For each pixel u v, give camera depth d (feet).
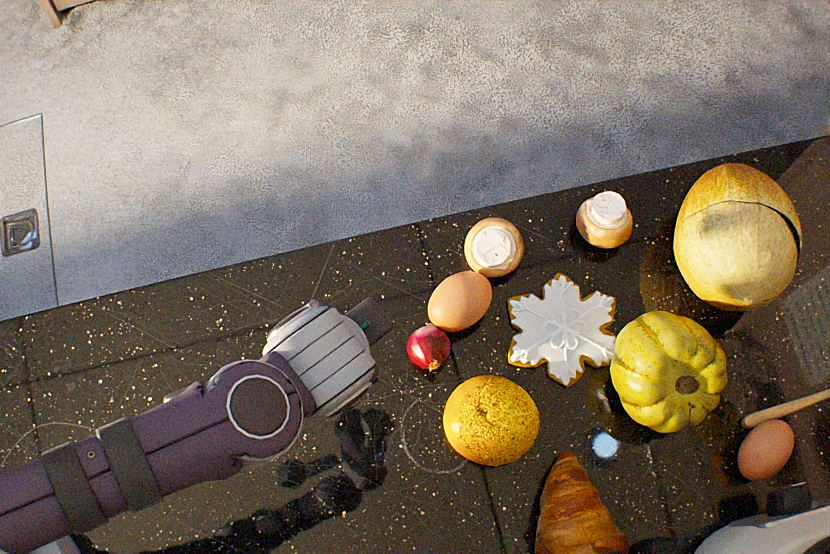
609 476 2.253
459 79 5.925
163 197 5.640
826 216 2.492
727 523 2.214
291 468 2.247
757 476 2.160
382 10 6.101
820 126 5.908
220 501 2.216
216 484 2.229
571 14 6.111
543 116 5.850
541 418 2.298
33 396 2.285
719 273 2.130
